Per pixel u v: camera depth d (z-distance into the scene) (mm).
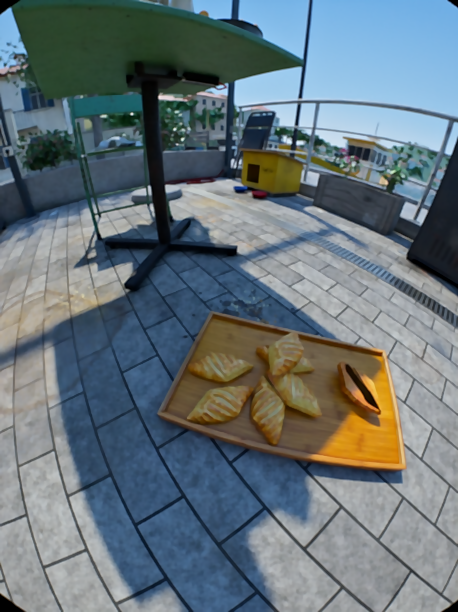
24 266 775
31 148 1505
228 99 1939
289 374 385
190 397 384
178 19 197
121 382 418
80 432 321
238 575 174
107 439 321
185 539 213
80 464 276
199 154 2289
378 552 178
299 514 247
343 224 1353
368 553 180
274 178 1652
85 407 361
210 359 419
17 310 552
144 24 197
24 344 455
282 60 365
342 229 1261
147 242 860
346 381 382
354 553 185
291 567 181
